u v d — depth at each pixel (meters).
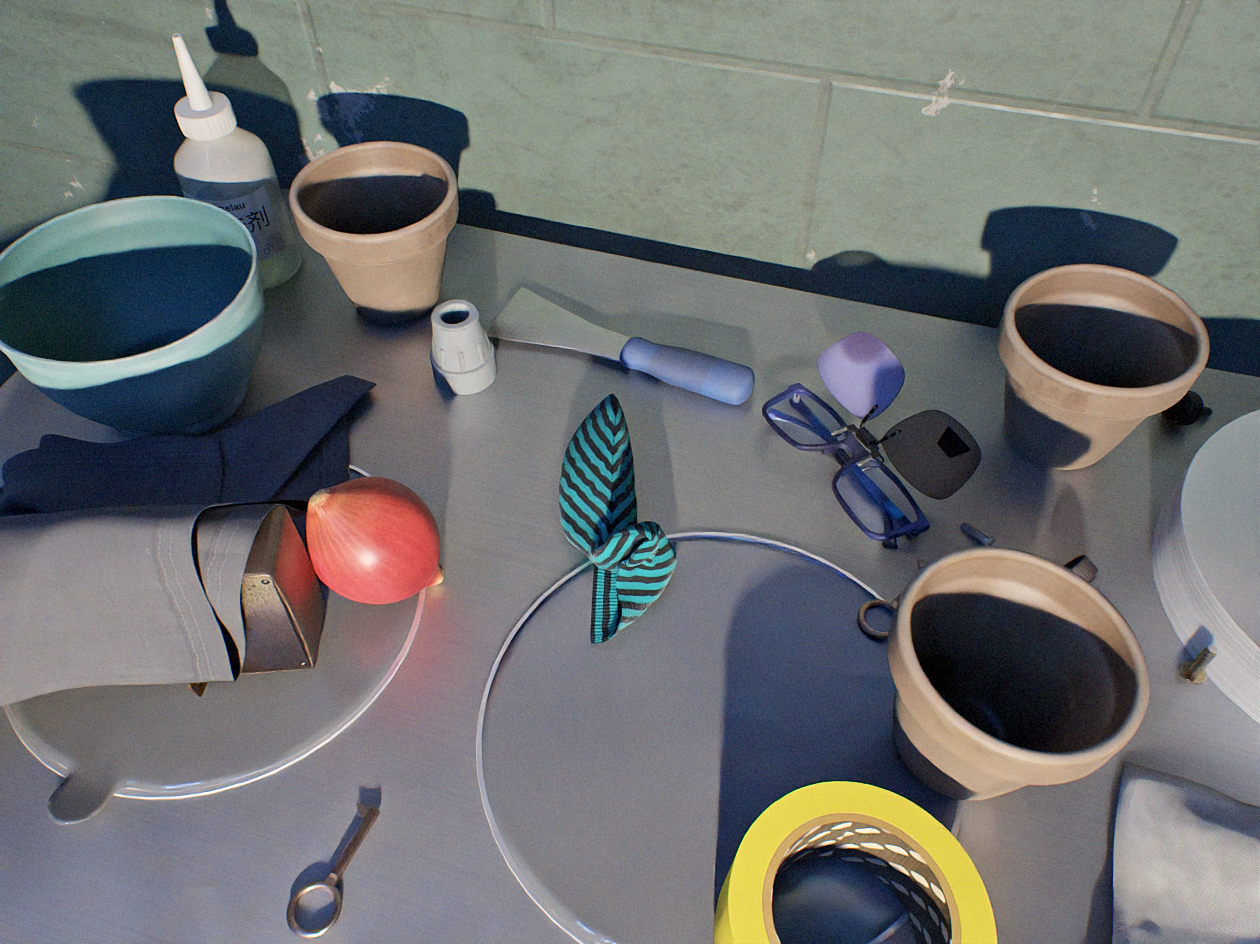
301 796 0.539
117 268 0.719
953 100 0.690
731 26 0.700
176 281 0.734
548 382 0.731
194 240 0.715
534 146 0.822
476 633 0.600
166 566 0.496
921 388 0.723
